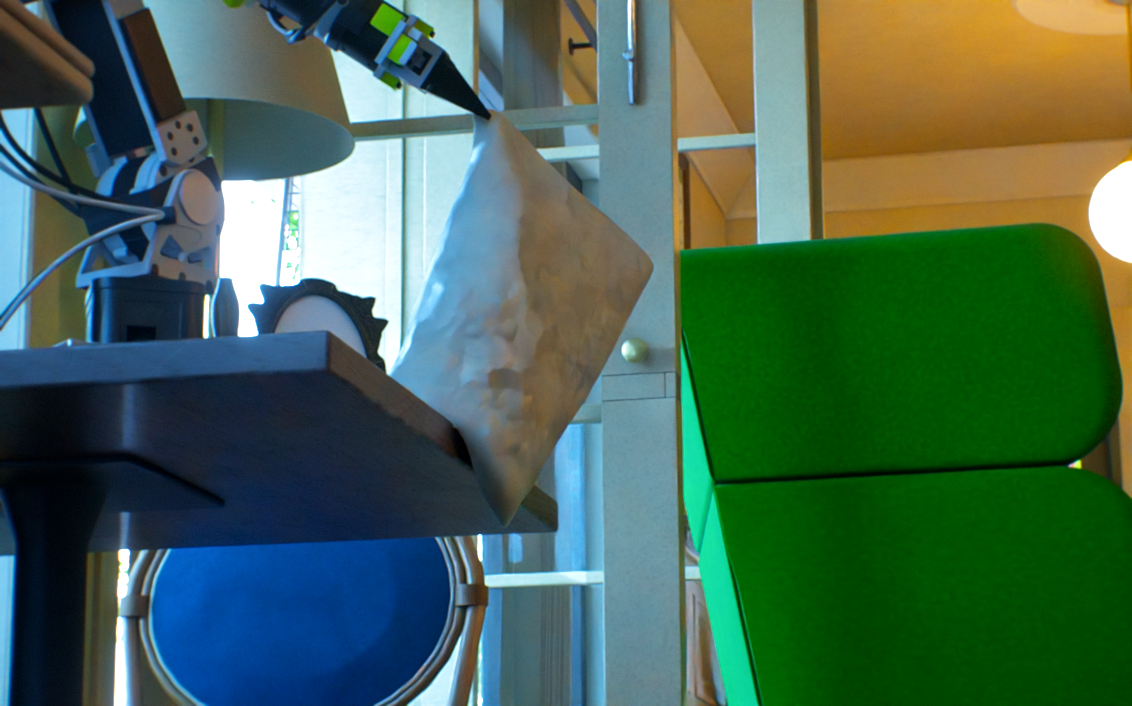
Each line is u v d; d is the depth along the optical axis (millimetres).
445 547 2886
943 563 3388
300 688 2839
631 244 2326
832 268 3471
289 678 2843
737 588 3461
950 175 8343
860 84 7681
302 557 2892
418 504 2313
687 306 3513
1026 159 8281
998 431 3392
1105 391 3367
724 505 3469
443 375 2125
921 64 7516
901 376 3429
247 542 2507
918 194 8395
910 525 3405
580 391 2243
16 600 2165
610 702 3223
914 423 3419
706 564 3869
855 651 3401
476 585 2851
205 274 2053
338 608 2863
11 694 2150
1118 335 8176
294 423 1969
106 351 1839
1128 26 6945
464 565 2874
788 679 3419
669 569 3244
